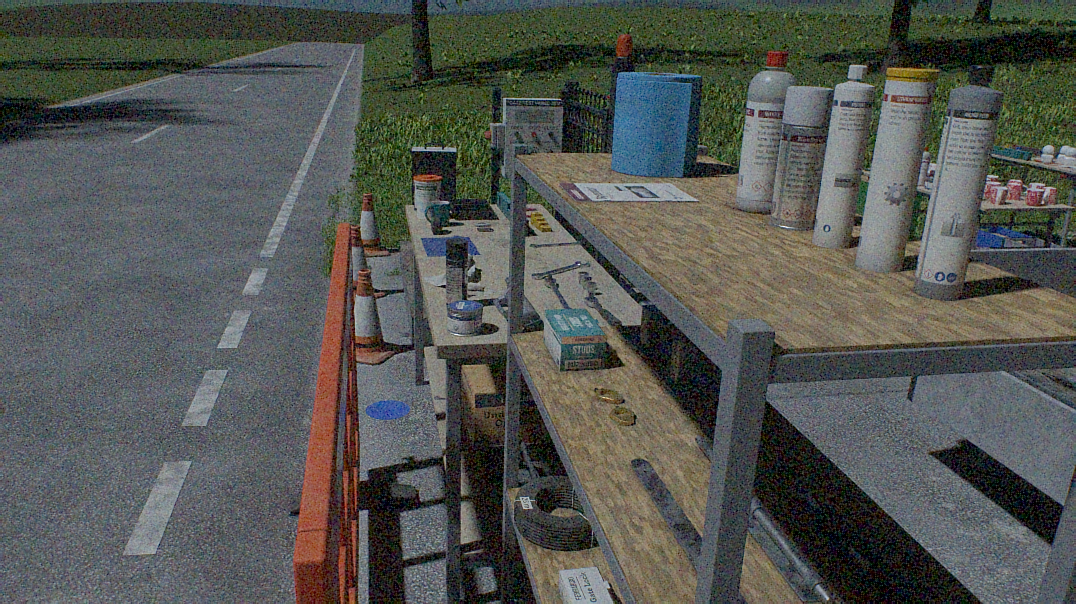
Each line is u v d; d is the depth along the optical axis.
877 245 0.970
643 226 1.167
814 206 1.171
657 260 0.994
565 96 4.225
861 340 0.751
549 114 4.145
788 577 1.085
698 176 1.599
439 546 2.730
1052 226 4.755
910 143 0.926
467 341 2.131
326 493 1.203
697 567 1.098
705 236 1.121
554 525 1.819
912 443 3.541
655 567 1.103
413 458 3.281
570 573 1.678
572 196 1.348
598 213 1.241
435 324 2.245
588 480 1.312
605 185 1.451
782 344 0.735
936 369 0.762
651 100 1.527
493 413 2.851
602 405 1.578
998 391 2.818
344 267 2.322
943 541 2.849
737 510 0.769
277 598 2.456
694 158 1.621
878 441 3.549
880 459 3.396
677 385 1.660
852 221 1.075
